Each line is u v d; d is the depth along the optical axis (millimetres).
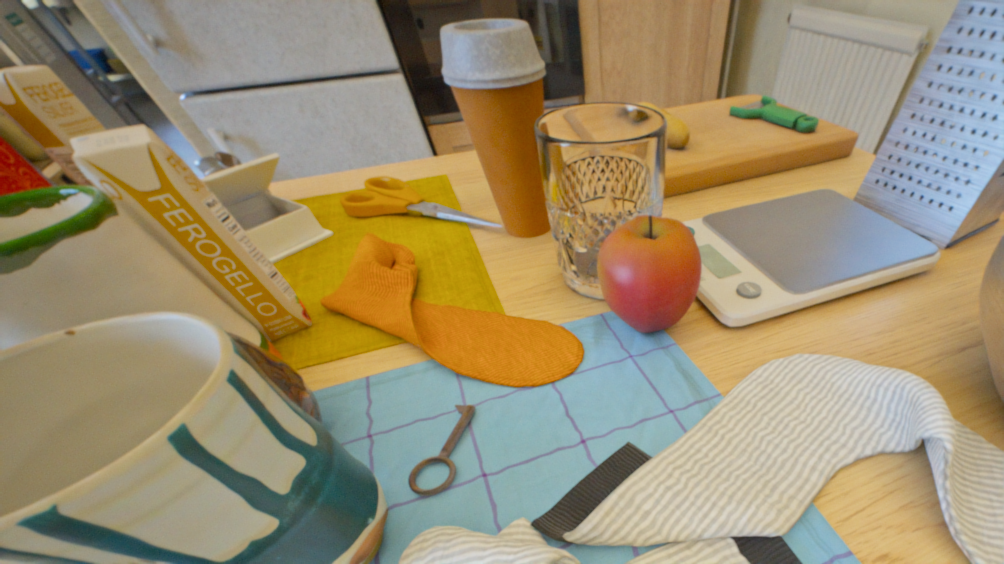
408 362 245
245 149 1041
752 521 159
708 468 184
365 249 282
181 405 126
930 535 171
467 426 212
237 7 868
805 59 1261
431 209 352
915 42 979
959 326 255
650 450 200
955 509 163
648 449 200
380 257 282
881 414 202
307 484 116
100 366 110
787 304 252
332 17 929
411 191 370
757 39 1449
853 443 196
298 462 114
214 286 219
